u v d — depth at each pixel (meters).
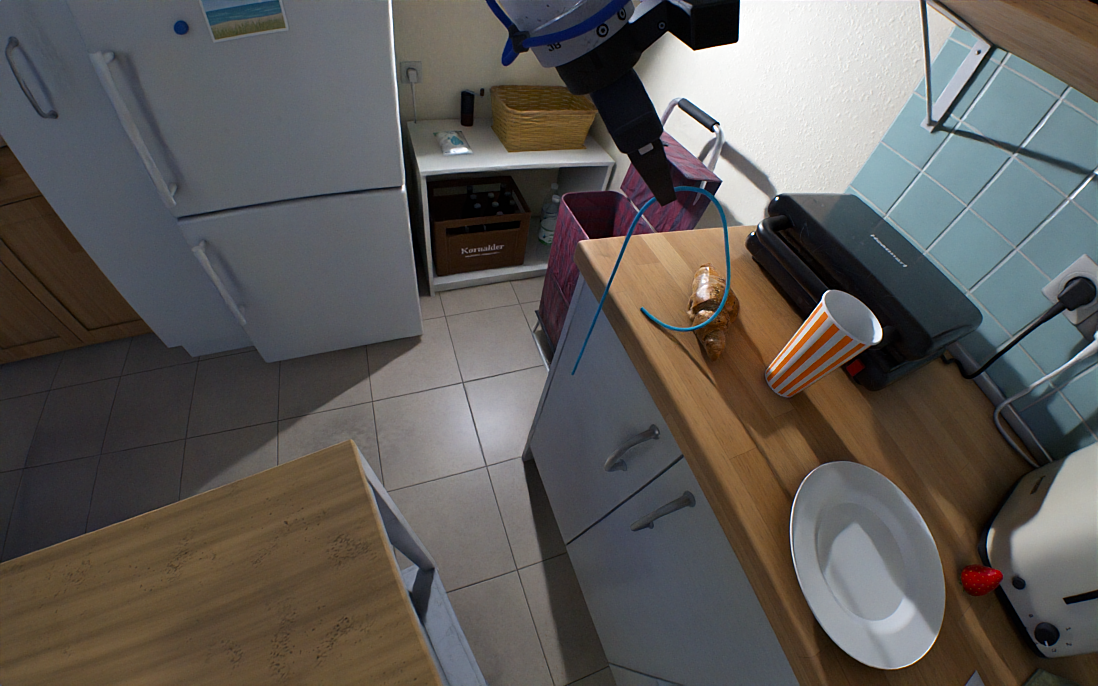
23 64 0.479
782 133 0.777
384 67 0.739
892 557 0.313
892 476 0.377
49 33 0.470
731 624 0.389
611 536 0.682
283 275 1.053
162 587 0.217
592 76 0.245
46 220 0.829
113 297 1.105
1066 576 0.225
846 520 0.335
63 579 0.200
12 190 0.723
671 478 0.473
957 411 0.453
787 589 0.296
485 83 1.412
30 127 0.560
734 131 0.900
